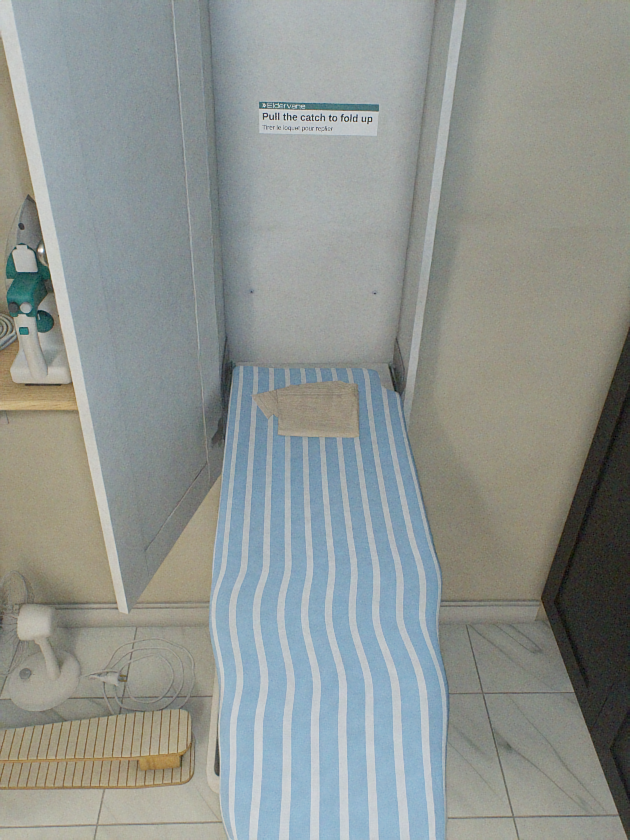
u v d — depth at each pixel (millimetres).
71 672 1856
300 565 995
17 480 1688
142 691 1843
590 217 1352
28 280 1147
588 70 1202
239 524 1060
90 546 1824
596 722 1639
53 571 1874
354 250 1365
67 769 1659
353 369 1411
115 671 1872
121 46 825
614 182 1315
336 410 1288
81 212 811
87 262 842
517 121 1246
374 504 1105
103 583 1908
